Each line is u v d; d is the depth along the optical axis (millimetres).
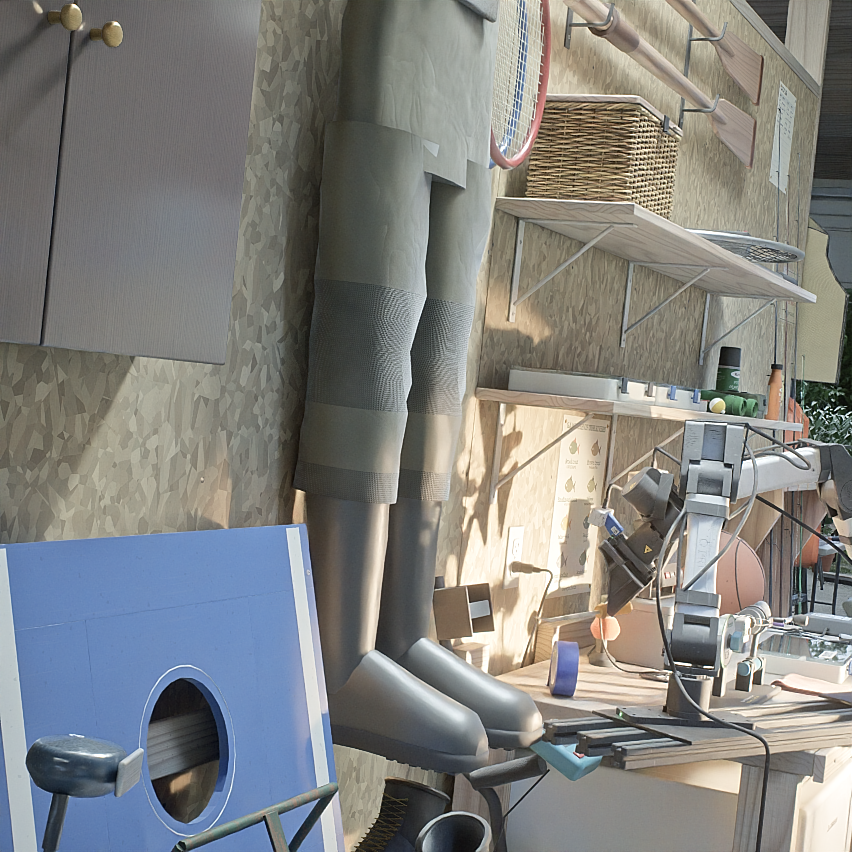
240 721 1732
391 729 1989
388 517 2075
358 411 1999
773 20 6462
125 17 1472
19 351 1563
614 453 3325
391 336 2015
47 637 1458
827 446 2587
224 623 1733
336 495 2014
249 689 1759
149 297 1553
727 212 3954
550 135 2612
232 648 1740
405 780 2216
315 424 2017
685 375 3759
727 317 4061
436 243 2140
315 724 1879
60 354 1622
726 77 3817
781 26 7059
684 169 3576
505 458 2767
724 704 2622
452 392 2195
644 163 2619
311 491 2030
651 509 2576
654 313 3481
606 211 2523
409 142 1991
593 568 3277
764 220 4316
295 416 2077
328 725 1907
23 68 1351
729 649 2592
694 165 3645
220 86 1628
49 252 1412
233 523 1964
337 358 1988
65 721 1463
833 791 2623
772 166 4329
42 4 1365
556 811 2598
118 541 1580
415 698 1989
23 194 1368
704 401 3383
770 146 4291
